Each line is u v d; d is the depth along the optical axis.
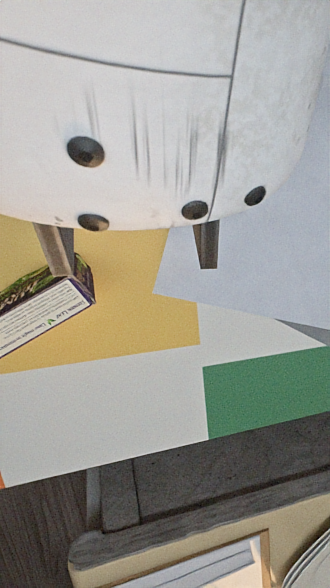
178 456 0.641
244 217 0.428
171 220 0.082
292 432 0.705
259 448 0.666
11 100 0.058
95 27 0.053
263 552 0.568
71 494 1.434
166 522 0.526
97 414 0.447
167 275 0.419
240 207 0.088
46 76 0.056
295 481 0.597
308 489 0.585
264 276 0.462
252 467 0.629
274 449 0.666
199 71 0.061
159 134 0.066
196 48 0.059
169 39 0.056
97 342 0.418
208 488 0.588
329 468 0.635
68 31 0.052
